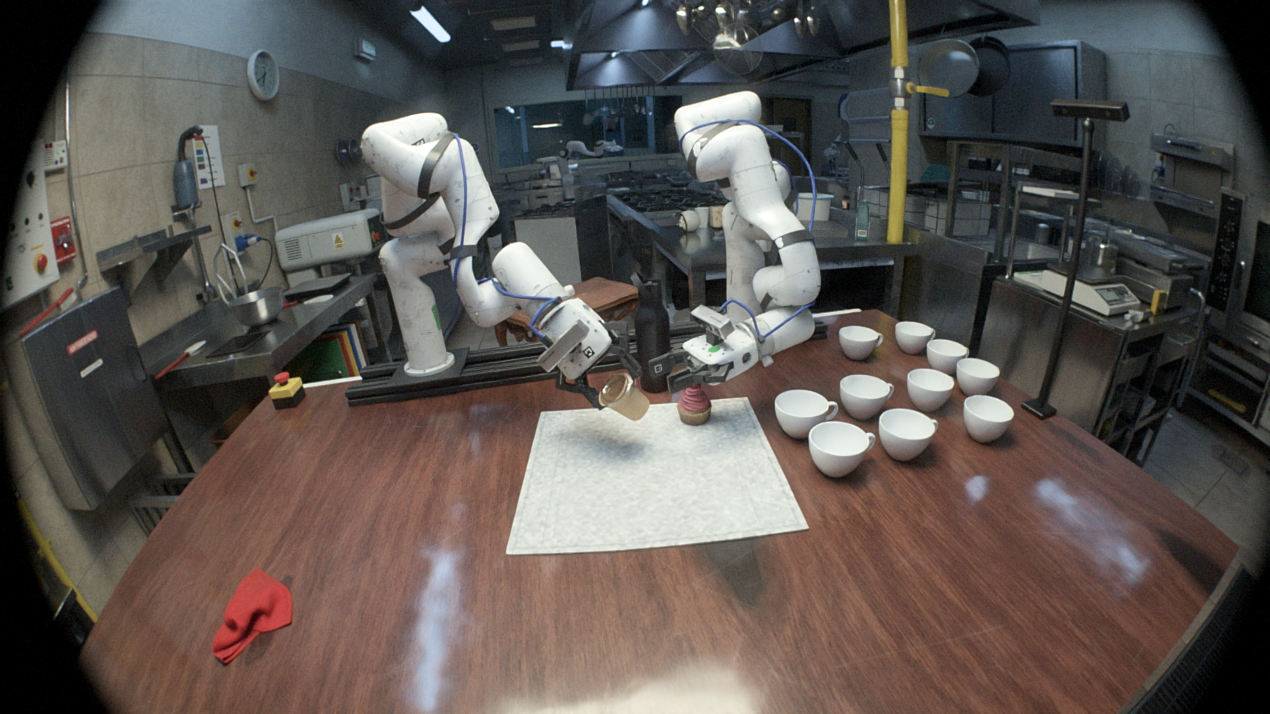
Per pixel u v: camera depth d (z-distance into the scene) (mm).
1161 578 380
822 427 748
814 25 1664
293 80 2223
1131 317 982
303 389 1061
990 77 2449
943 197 2024
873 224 2190
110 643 324
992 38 2379
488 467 789
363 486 738
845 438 744
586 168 7354
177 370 1117
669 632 484
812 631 466
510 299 810
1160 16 1601
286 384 1013
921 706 356
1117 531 483
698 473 744
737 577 551
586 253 3477
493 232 6841
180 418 1328
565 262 3405
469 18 4087
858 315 1366
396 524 653
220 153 1608
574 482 739
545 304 711
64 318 662
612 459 792
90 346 769
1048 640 377
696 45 3424
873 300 2296
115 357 877
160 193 1227
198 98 1380
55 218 681
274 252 2142
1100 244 1228
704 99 7261
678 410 874
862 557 555
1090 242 1365
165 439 1203
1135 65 2031
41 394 557
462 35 4651
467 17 4042
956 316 1719
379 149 690
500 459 810
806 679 412
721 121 792
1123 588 396
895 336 1206
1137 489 543
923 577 508
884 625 456
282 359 1276
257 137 1916
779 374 1049
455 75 6387
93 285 895
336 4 2659
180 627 405
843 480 702
